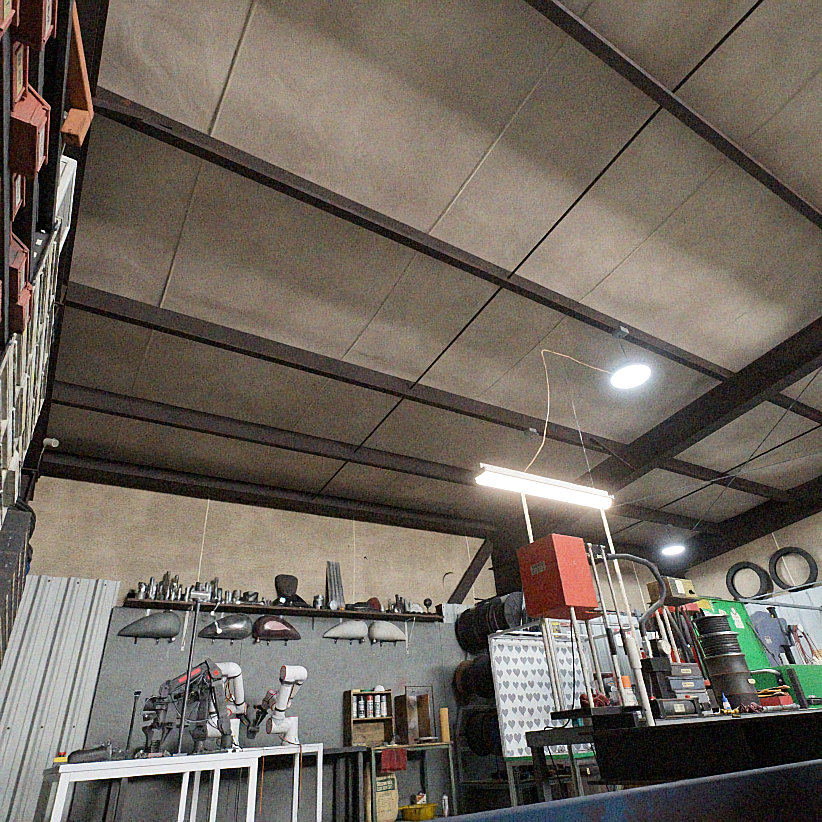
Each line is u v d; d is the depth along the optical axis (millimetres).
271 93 3070
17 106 715
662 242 4254
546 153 3546
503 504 7715
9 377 1254
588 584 2578
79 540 5416
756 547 8855
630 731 1868
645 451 6246
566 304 4578
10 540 2955
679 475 7637
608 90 3287
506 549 7859
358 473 6539
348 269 4112
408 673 6349
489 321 4728
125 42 2800
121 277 3949
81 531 5463
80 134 983
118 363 4618
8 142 722
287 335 4613
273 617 5706
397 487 6948
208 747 4999
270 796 5070
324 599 6457
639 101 3369
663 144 3607
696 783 185
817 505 8129
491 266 4232
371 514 7024
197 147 3064
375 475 6628
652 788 175
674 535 9513
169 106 3085
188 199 3520
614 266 4403
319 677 5805
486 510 7827
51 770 2552
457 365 5154
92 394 4841
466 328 4759
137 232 3663
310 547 6668
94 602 5095
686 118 3262
